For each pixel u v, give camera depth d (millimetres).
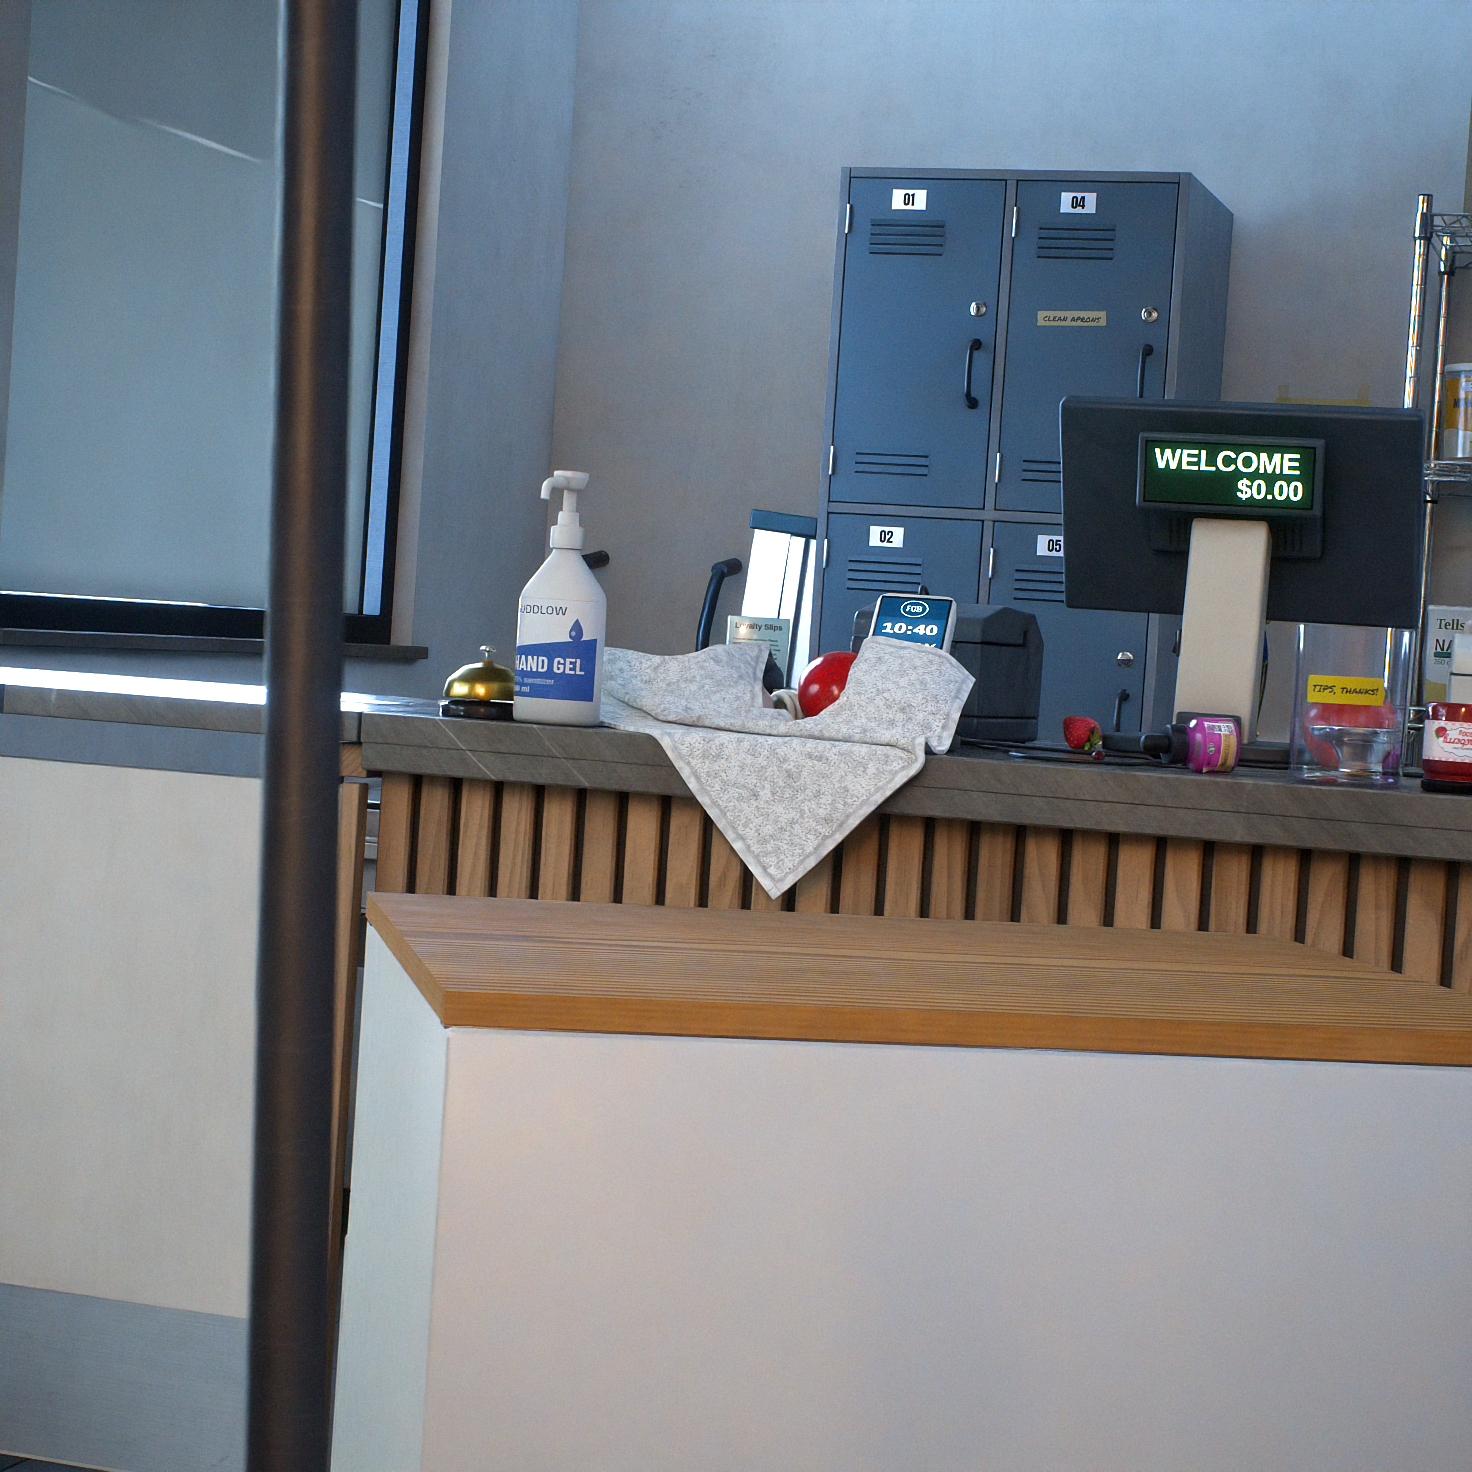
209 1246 3023
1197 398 5289
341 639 730
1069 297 5139
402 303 5327
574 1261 1821
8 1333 3094
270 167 4915
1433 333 5403
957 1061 1863
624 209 5878
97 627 4419
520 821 2924
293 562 723
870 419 5250
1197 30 5529
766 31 5785
